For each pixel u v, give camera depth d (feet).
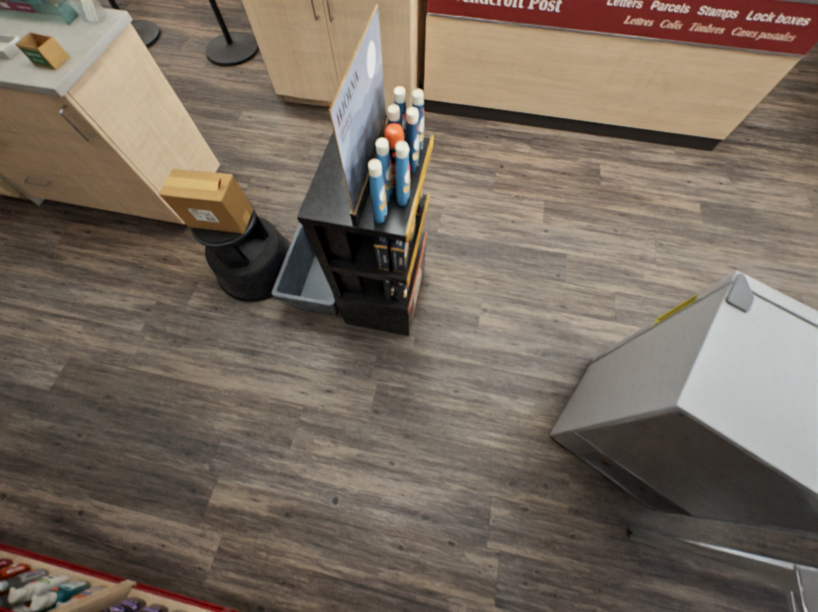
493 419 5.368
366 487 5.006
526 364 5.712
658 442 3.335
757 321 2.986
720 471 3.036
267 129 7.966
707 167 7.395
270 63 7.317
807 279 6.300
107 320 6.089
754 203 7.001
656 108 7.000
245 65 8.910
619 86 6.783
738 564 3.167
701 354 2.872
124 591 4.137
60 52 4.200
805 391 2.745
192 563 4.658
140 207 6.279
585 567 4.604
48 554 4.712
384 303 4.990
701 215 6.892
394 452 5.190
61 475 5.102
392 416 5.398
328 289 6.276
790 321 2.983
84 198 6.415
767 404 2.707
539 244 6.649
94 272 6.481
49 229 6.886
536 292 6.239
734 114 6.798
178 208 4.789
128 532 4.807
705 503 3.677
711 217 6.870
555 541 4.724
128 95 5.007
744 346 2.897
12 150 5.523
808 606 2.512
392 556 4.671
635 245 6.622
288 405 5.479
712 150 7.591
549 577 4.564
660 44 6.056
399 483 5.023
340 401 5.497
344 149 2.707
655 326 4.150
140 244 6.725
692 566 4.599
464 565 4.624
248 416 5.416
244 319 6.075
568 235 6.727
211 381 5.642
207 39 9.371
